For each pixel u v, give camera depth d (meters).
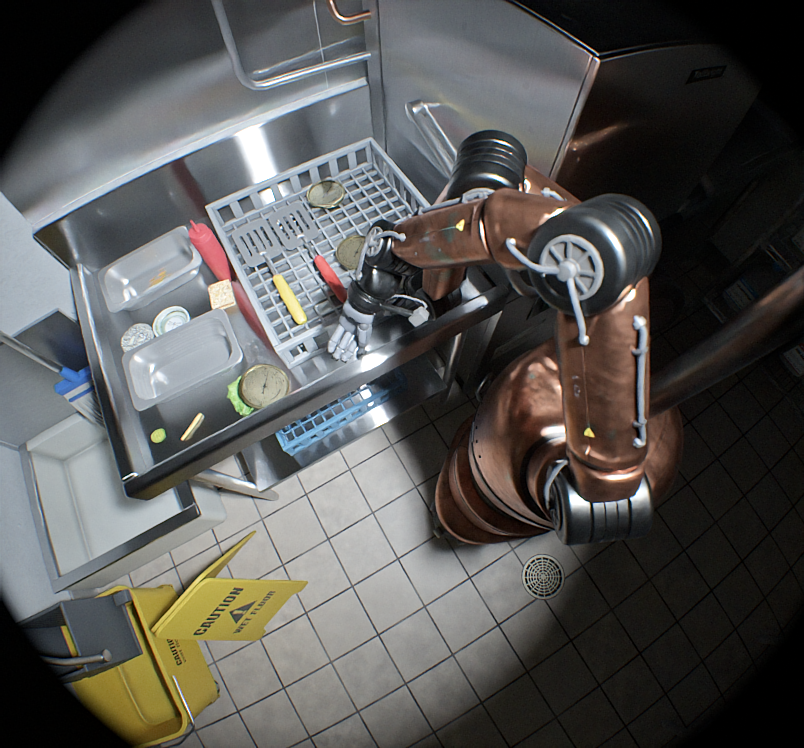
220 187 1.071
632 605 1.485
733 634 1.416
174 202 1.030
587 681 1.385
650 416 0.569
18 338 1.090
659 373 0.514
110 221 0.966
